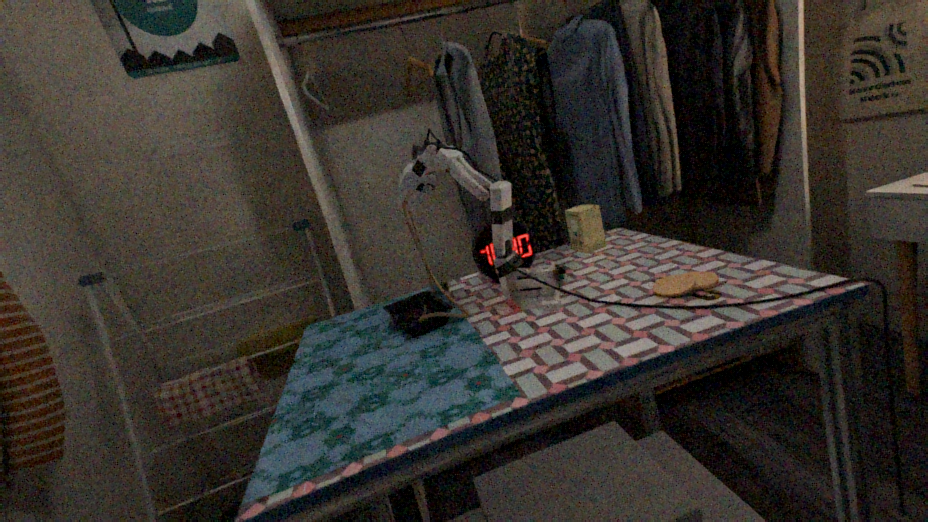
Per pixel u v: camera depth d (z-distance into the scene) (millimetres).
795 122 1533
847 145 1860
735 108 1480
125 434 1434
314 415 664
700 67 1451
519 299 842
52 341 1270
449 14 1420
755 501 1315
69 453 1221
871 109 1716
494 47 1773
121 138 1531
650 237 1081
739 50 1435
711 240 2046
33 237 1323
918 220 1324
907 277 1437
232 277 1690
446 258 1883
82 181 1528
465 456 563
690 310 691
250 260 1694
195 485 1721
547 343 695
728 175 1585
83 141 1510
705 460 1479
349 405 664
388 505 1372
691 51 1464
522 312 832
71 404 1269
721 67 1422
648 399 1304
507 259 821
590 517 862
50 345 1260
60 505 1158
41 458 1029
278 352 1523
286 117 1635
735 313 653
